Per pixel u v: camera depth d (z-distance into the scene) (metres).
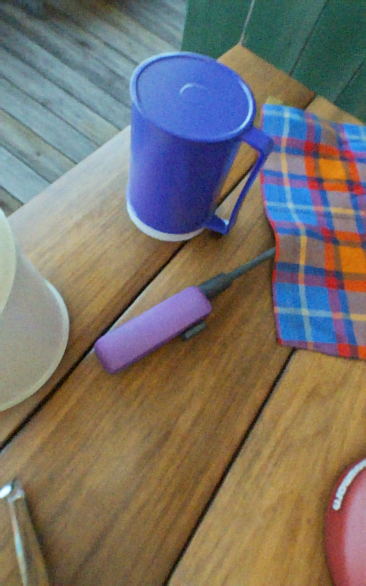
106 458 0.246
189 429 0.265
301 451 0.274
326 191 0.399
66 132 1.303
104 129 1.346
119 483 0.241
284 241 0.338
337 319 0.330
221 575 0.230
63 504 0.230
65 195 0.334
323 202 0.390
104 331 0.287
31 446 0.241
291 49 0.789
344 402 0.298
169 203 0.274
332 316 0.330
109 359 0.254
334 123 0.459
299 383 0.297
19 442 0.240
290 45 0.781
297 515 0.254
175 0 1.838
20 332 0.169
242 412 0.278
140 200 0.292
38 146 1.249
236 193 0.376
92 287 0.299
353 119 0.476
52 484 0.234
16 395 0.228
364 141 0.456
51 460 0.239
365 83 0.816
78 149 1.278
